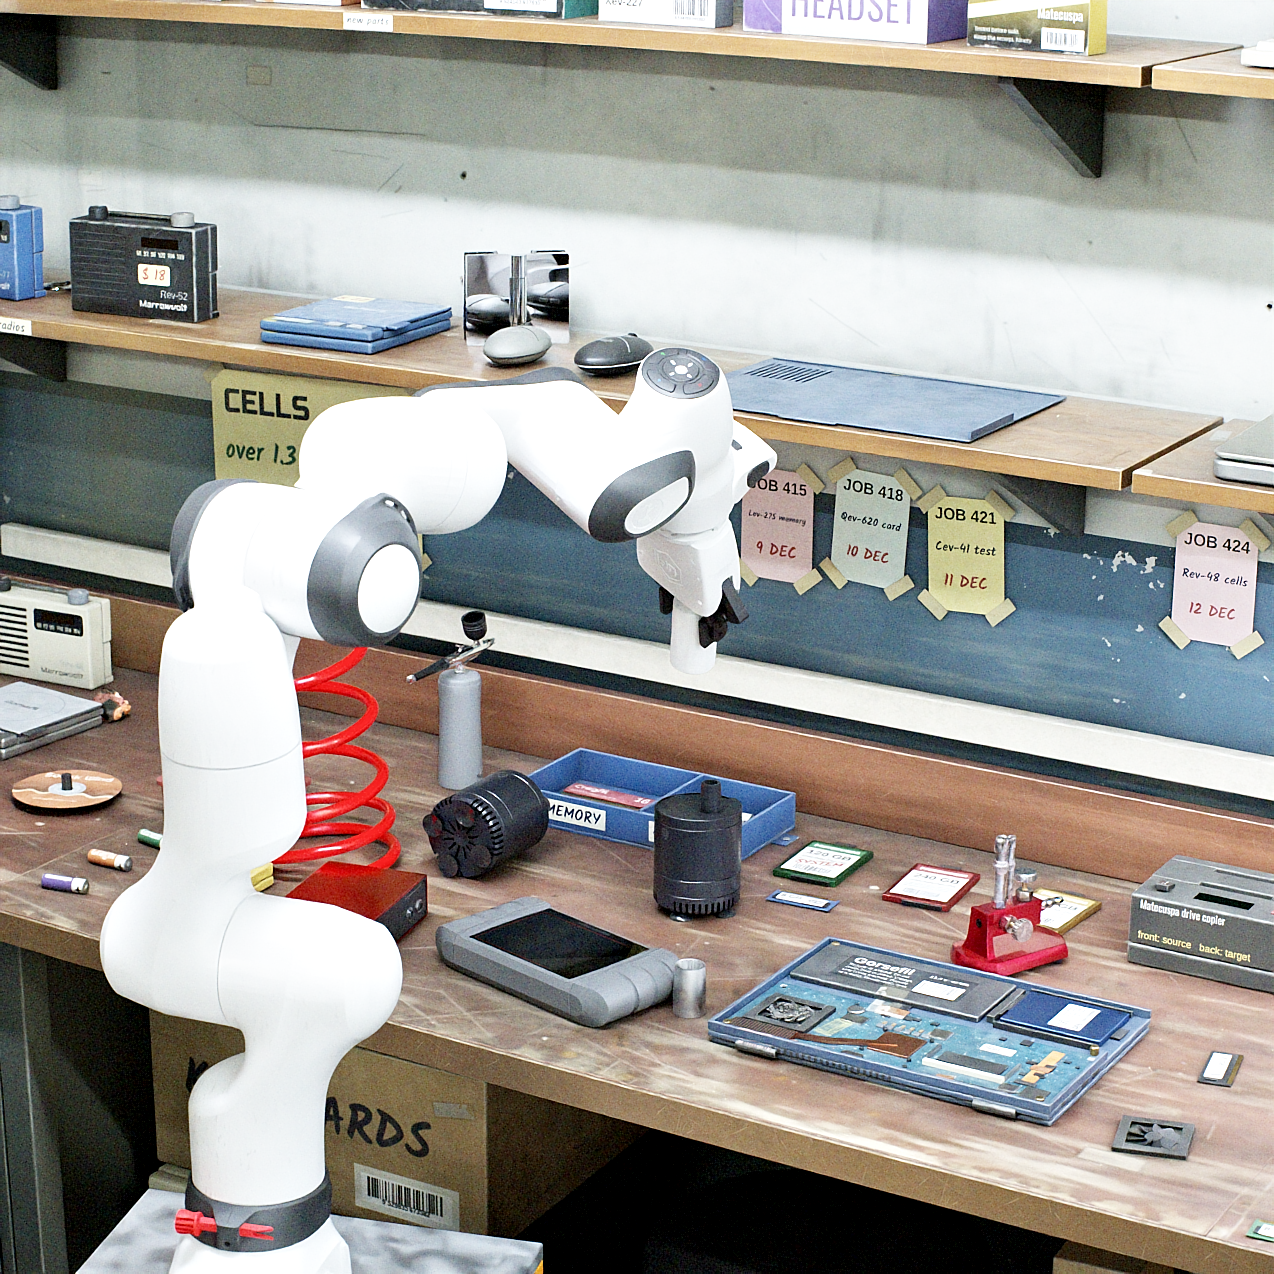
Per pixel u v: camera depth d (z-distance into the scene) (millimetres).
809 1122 2458
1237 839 2911
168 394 3516
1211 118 2763
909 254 2965
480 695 3215
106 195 3490
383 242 3297
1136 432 2752
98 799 3143
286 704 2249
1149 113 2794
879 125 2945
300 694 3493
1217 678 2906
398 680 3411
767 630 3163
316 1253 2390
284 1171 2359
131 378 3540
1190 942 2744
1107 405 2862
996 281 2923
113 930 2343
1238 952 2721
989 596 3011
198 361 3479
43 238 3349
